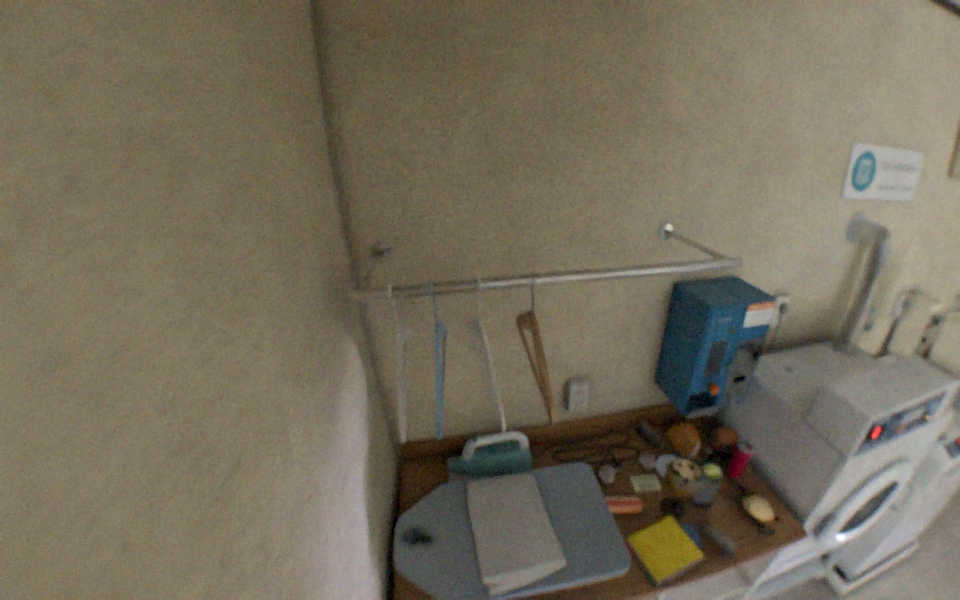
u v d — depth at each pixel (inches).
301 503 19.38
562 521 36.13
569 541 33.98
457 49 30.31
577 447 50.20
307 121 26.25
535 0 29.32
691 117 35.67
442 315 41.23
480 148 34.34
